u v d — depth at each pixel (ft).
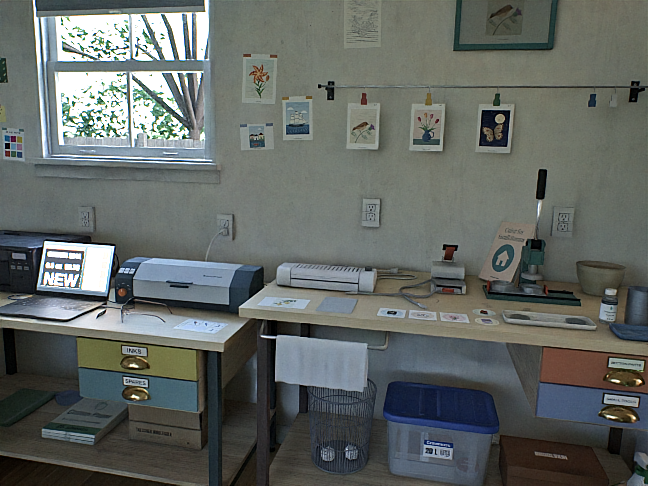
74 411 7.003
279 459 6.269
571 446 6.034
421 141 6.462
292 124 7.028
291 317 5.026
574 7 6.101
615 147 6.257
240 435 6.776
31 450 6.308
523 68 6.323
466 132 6.582
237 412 7.374
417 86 6.352
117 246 7.901
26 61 7.701
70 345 8.382
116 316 5.745
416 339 7.168
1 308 5.804
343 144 6.931
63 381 8.194
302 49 6.835
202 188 7.455
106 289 6.199
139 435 6.559
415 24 6.495
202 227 7.557
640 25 5.993
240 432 6.849
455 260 6.878
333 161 6.997
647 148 6.188
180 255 7.705
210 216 7.502
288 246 7.331
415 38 6.523
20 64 7.730
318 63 6.823
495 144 6.288
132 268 6.238
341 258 7.199
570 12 6.119
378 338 7.280
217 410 5.372
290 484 5.801
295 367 4.960
